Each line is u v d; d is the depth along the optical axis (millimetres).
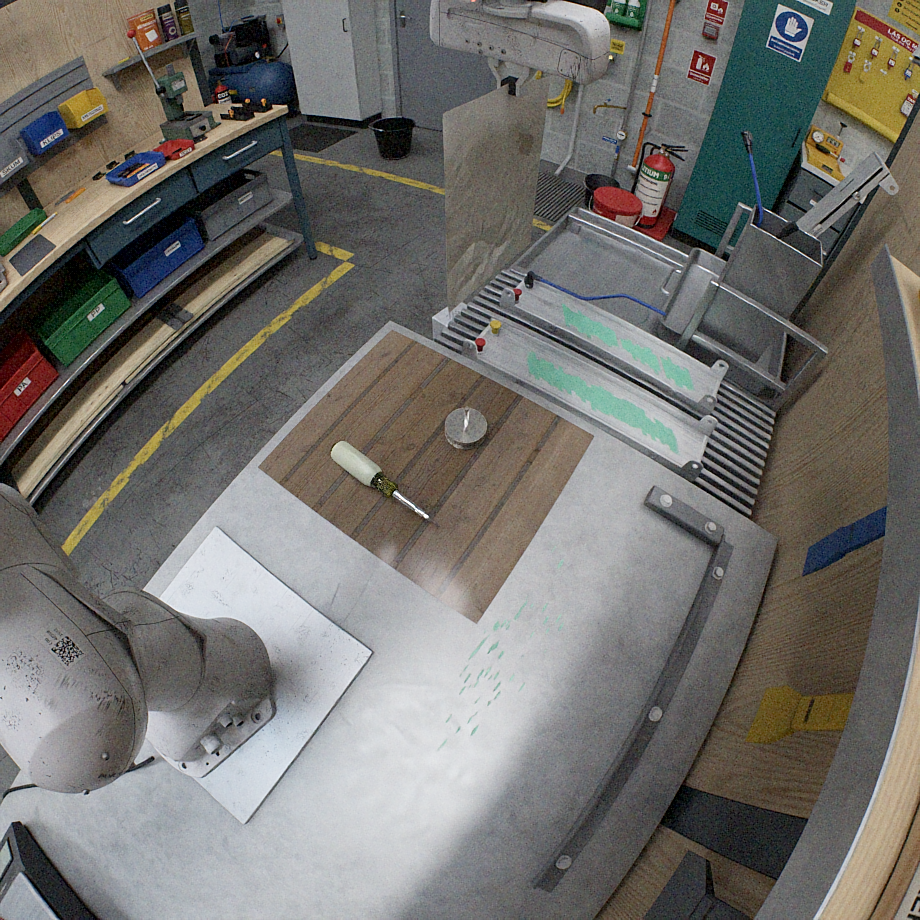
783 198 1788
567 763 463
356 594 566
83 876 330
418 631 545
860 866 66
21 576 191
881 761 80
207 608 540
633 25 1681
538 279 929
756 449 787
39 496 1593
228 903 355
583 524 612
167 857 376
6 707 139
